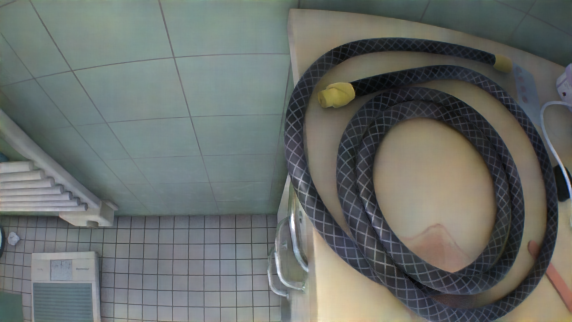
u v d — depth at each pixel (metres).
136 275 1.059
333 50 0.286
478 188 0.259
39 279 0.995
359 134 0.258
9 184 0.596
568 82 0.278
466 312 0.210
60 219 1.117
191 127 0.587
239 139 0.634
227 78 0.460
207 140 0.635
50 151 0.638
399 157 0.268
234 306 1.032
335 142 0.271
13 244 1.065
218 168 0.760
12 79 0.401
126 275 1.059
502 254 0.227
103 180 0.806
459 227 0.248
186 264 1.073
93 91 0.464
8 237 1.061
